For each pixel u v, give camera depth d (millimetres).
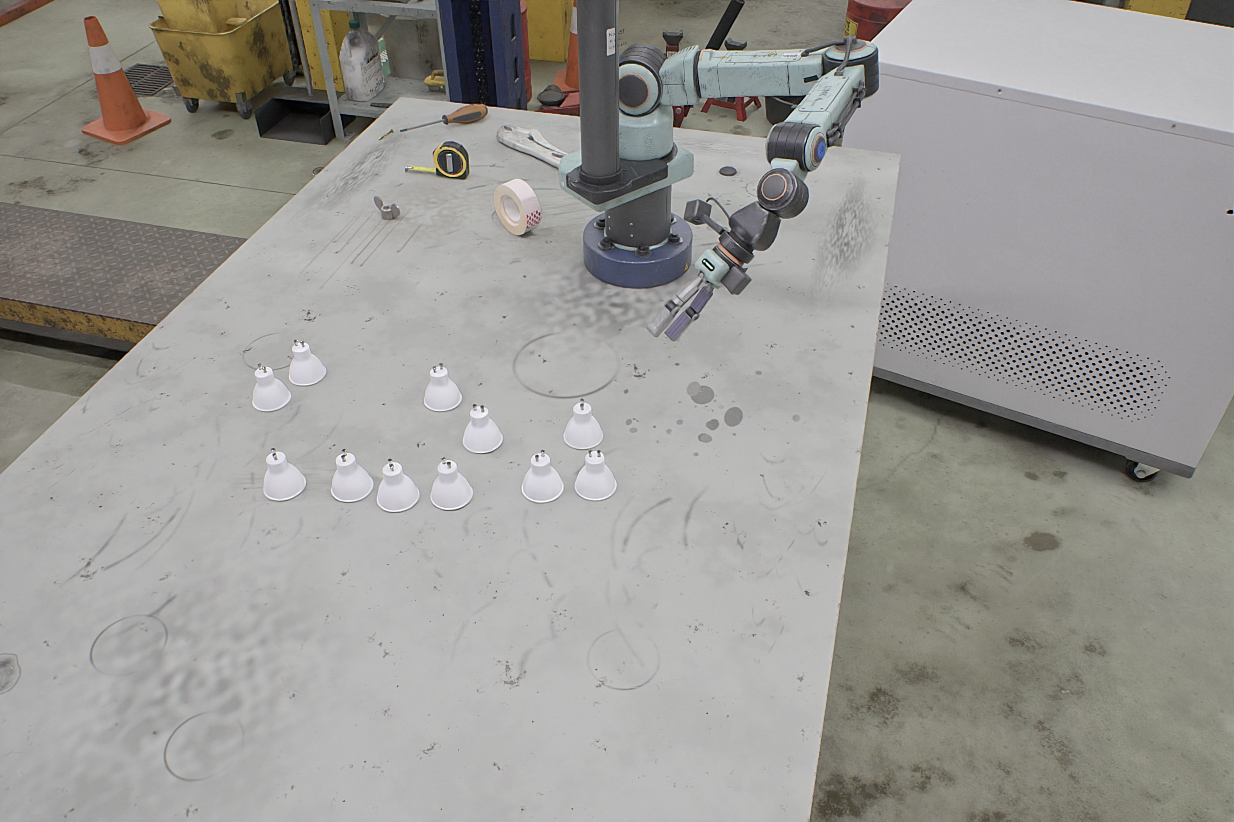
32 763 907
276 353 1377
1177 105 1947
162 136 3999
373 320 1434
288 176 3721
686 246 1490
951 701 1992
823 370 1336
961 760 1894
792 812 867
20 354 2900
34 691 966
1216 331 2092
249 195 3613
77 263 2950
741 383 1317
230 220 3477
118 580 1071
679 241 1497
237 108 4067
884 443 2573
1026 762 1889
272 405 1278
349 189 1733
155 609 1041
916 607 2172
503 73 2501
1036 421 2449
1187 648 2081
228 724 937
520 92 2612
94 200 3601
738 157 1810
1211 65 2102
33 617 1034
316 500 1161
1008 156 2102
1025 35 2236
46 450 1230
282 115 4094
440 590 1058
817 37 4746
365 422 1265
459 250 1576
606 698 956
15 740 925
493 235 1610
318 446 1231
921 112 2143
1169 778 1858
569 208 1674
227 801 878
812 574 1070
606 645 1003
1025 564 2261
